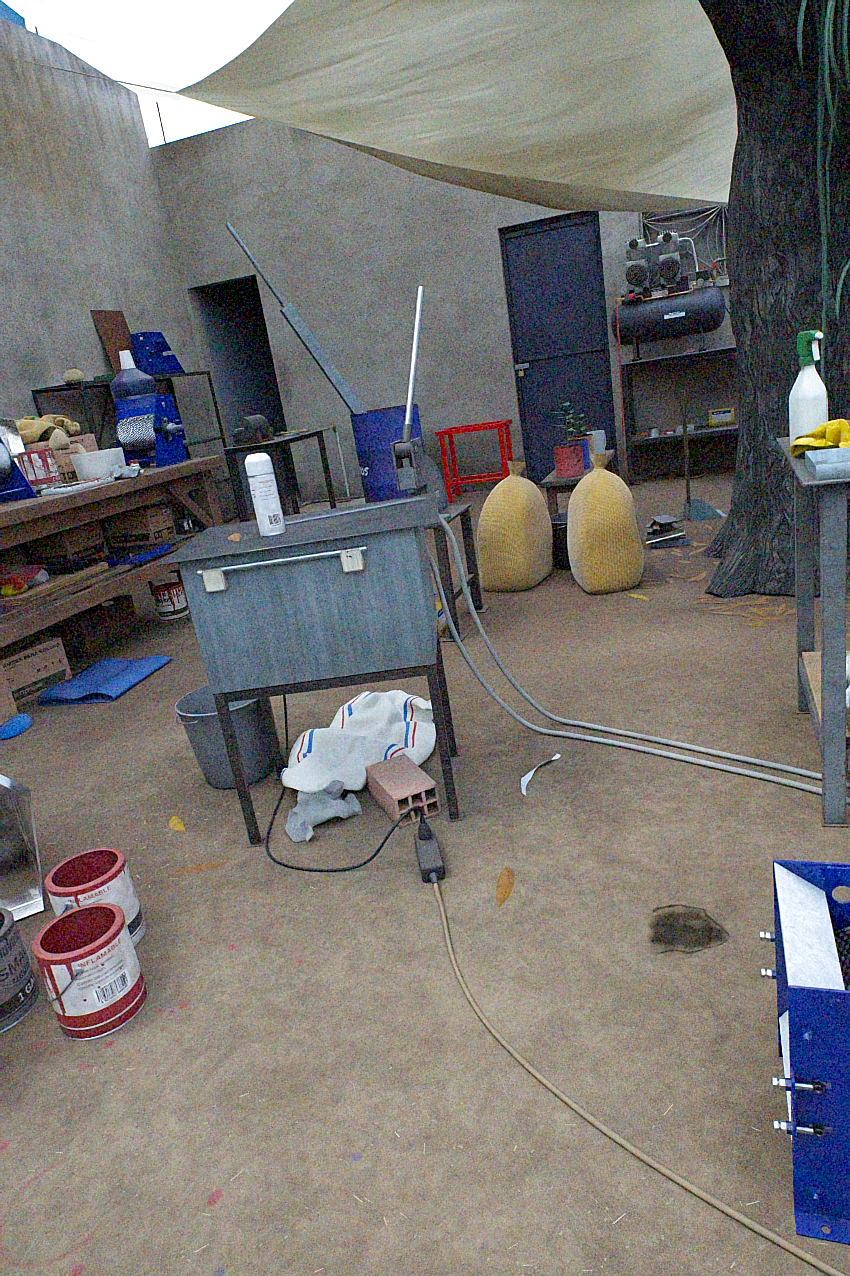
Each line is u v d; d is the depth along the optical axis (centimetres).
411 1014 152.9
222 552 192.5
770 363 330.1
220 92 423.0
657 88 421.2
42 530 351.1
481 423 726.5
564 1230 111.5
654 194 395.6
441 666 242.9
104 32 609.8
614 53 404.2
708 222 643.5
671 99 427.9
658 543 460.4
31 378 608.1
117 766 283.1
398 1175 122.7
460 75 400.7
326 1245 114.5
